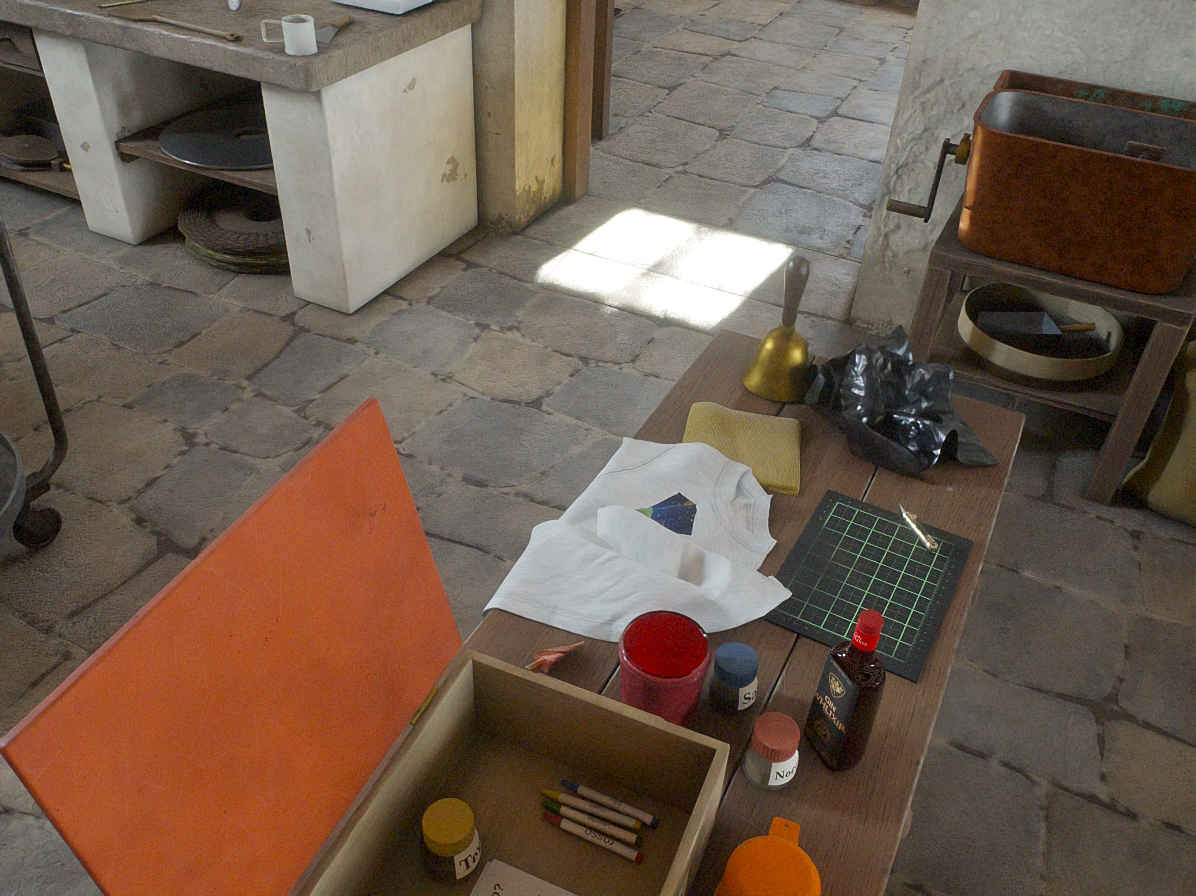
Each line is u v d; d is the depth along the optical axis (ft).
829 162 14.102
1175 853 5.984
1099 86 8.300
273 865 2.263
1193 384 7.628
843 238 12.251
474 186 11.779
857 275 11.514
